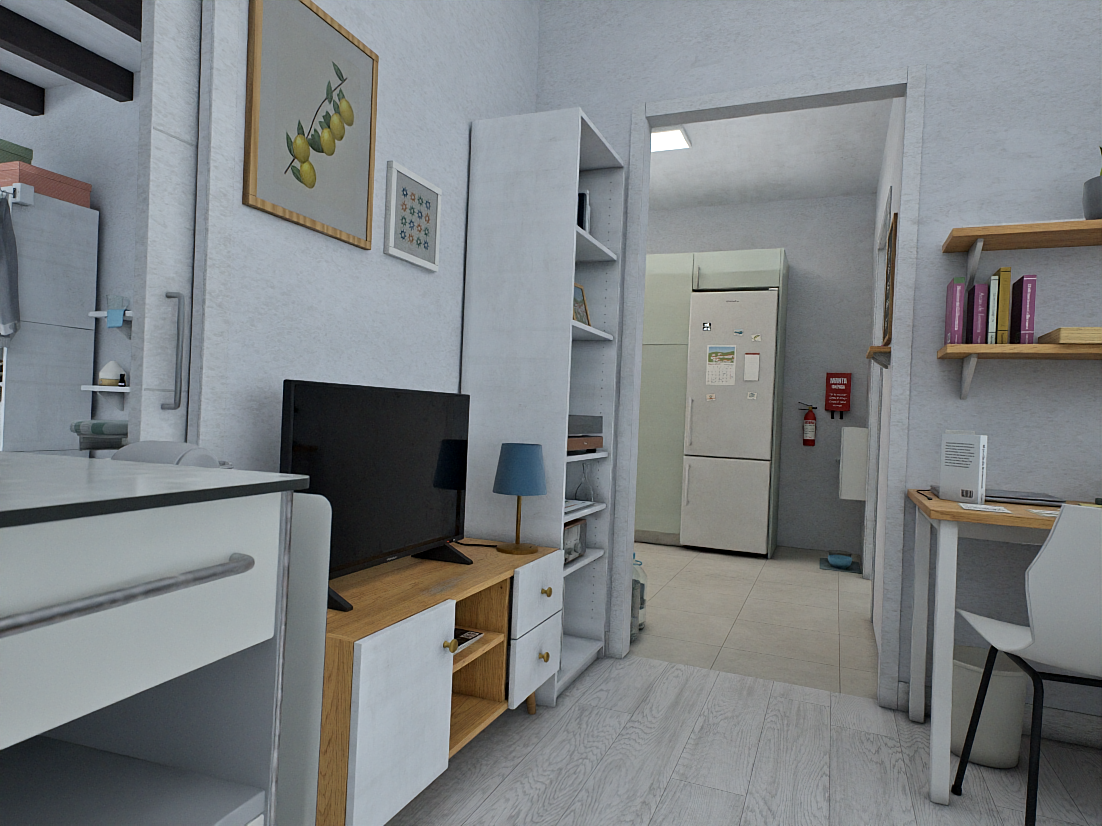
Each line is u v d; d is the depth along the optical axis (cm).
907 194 235.9
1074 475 218.5
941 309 232.5
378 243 194.8
